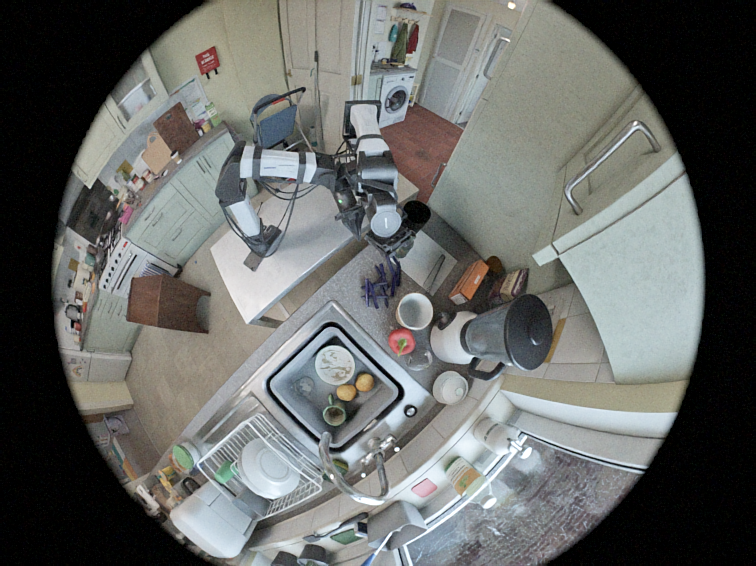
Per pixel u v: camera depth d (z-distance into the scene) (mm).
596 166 80
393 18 883
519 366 266
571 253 144
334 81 993
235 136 1105
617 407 97
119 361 714
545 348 279
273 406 505
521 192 420
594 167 83
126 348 865
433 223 752
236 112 1106
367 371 731
